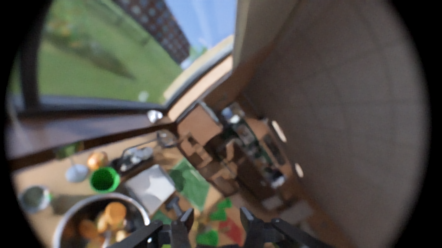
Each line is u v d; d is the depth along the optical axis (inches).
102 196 4.21
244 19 11.95
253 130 190.16
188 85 36.71
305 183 144.49
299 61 35.75
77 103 7.17
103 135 11.92
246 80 86.97
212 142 138.18
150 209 8.28
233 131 196.01
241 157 107.73
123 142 12.35
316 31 16.88
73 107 6.39
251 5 8.95
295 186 187.91
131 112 22.54
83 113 8.81
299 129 80.18
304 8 12.80
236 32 14.58
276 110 105.97
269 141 187.60
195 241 9.56
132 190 7.91
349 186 30.52
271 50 44.03
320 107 40.91
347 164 31.48
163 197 11.23
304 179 139.93
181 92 37.61
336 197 49.76
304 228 87.15
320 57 23.46
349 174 30.28
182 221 2.30
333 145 41.74
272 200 115.10
